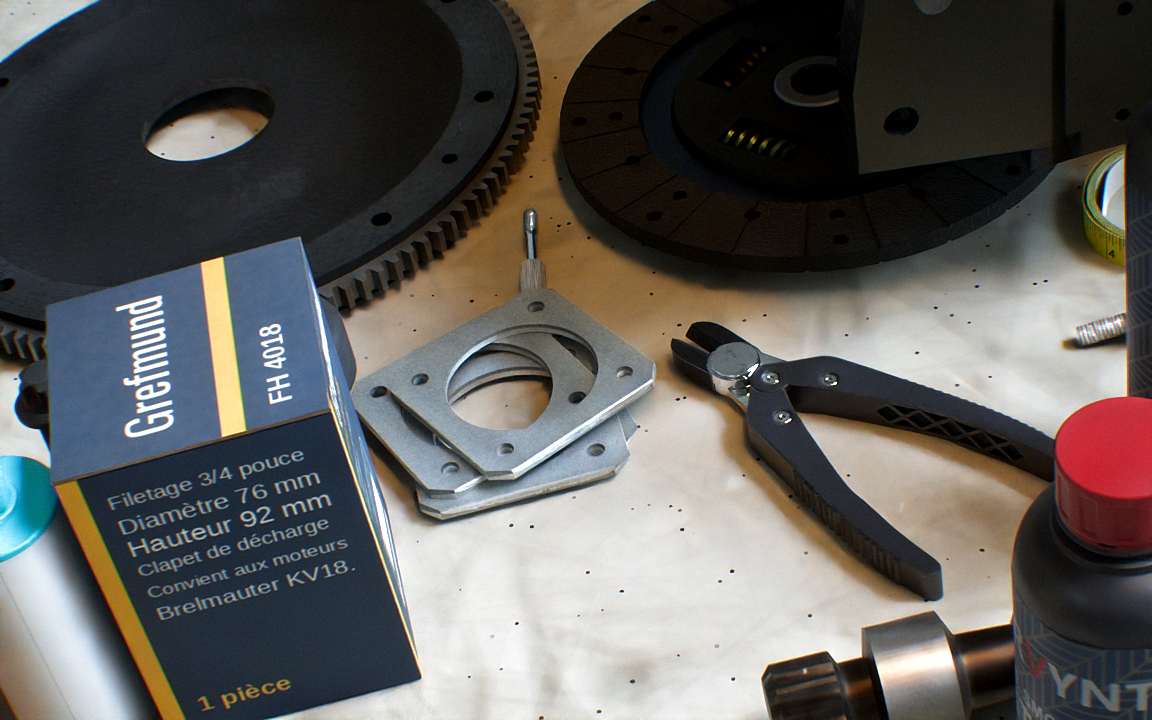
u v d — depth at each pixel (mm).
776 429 773
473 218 902
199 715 723
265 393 661
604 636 734
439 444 810
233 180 925
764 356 805
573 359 820
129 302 705
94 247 913
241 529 675
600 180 882
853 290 840
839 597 730
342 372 749
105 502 657
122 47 1026
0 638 683
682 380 819
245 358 675
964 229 832
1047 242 842
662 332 840
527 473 786
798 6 956
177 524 668
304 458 662
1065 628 520
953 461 766
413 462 794
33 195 949
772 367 796
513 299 844
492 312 841
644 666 722
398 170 916
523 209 910
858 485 765
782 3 960
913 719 653
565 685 721
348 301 870
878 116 739
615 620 739
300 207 908
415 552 777
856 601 727
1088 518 508
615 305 856
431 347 838
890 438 779
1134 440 510
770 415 779
